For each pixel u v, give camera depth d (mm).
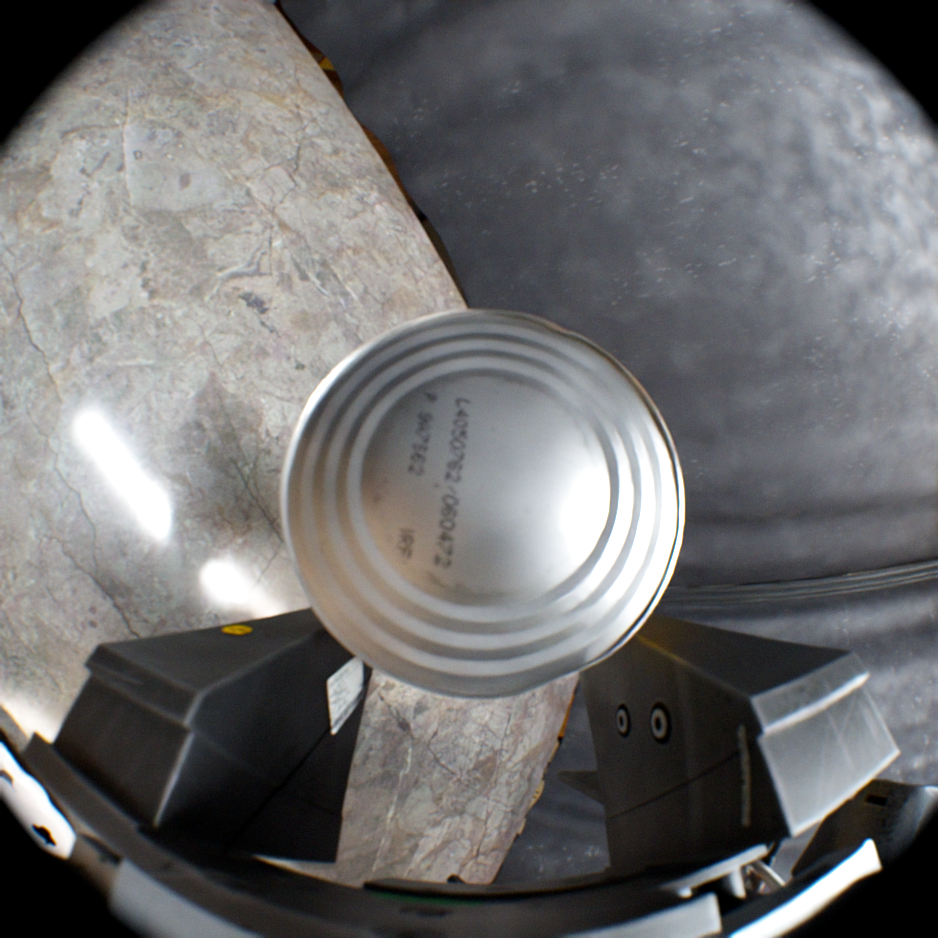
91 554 120
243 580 204
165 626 152
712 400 414
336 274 289
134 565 143
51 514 100
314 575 55
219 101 153
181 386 179
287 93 213
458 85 256
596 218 330
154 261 152
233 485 208
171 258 162
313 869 160
